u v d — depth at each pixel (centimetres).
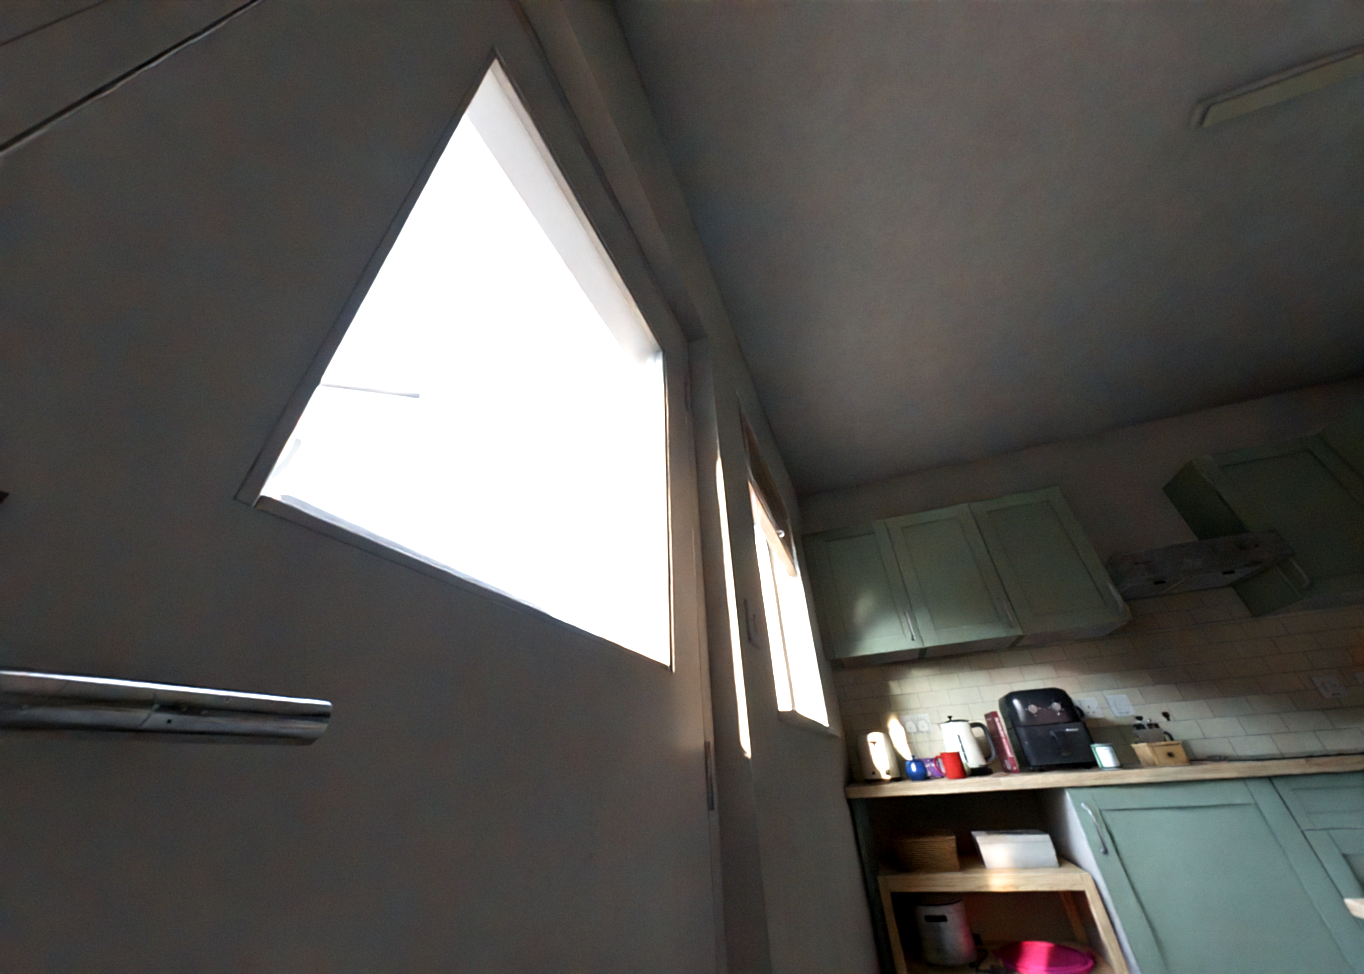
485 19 60.9
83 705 13.6
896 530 264.7
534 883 35.4
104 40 22.5
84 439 18.9
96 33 22.3
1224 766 158.4
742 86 130.5
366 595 28.3
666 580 76.3
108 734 14.2
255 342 25.7
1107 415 272.0
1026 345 220.9
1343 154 156.2
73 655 17.4
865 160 148.6
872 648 238.2
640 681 58.9
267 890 20.9
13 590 16.4
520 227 60.7
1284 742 197.1
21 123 19.3
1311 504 209.6
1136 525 255.5
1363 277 199.7
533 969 33.5
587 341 72.3
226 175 26.3
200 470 22.2
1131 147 150.3
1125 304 203.9
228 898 19.7
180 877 18.6
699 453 111.5
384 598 29.4
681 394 112.3
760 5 116.9
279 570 24.3
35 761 16.1
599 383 72.9
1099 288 195.9
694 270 136.7
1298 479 215.8
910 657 251.8
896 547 259.9
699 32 120.5
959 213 165.0
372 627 28.2
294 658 24.0
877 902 175.1
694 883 60.0
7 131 18.9
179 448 21.6
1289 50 131.4
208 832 19.6
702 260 157.5
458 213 48.9
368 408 33.5
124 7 23.6
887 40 124.1
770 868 72.1
